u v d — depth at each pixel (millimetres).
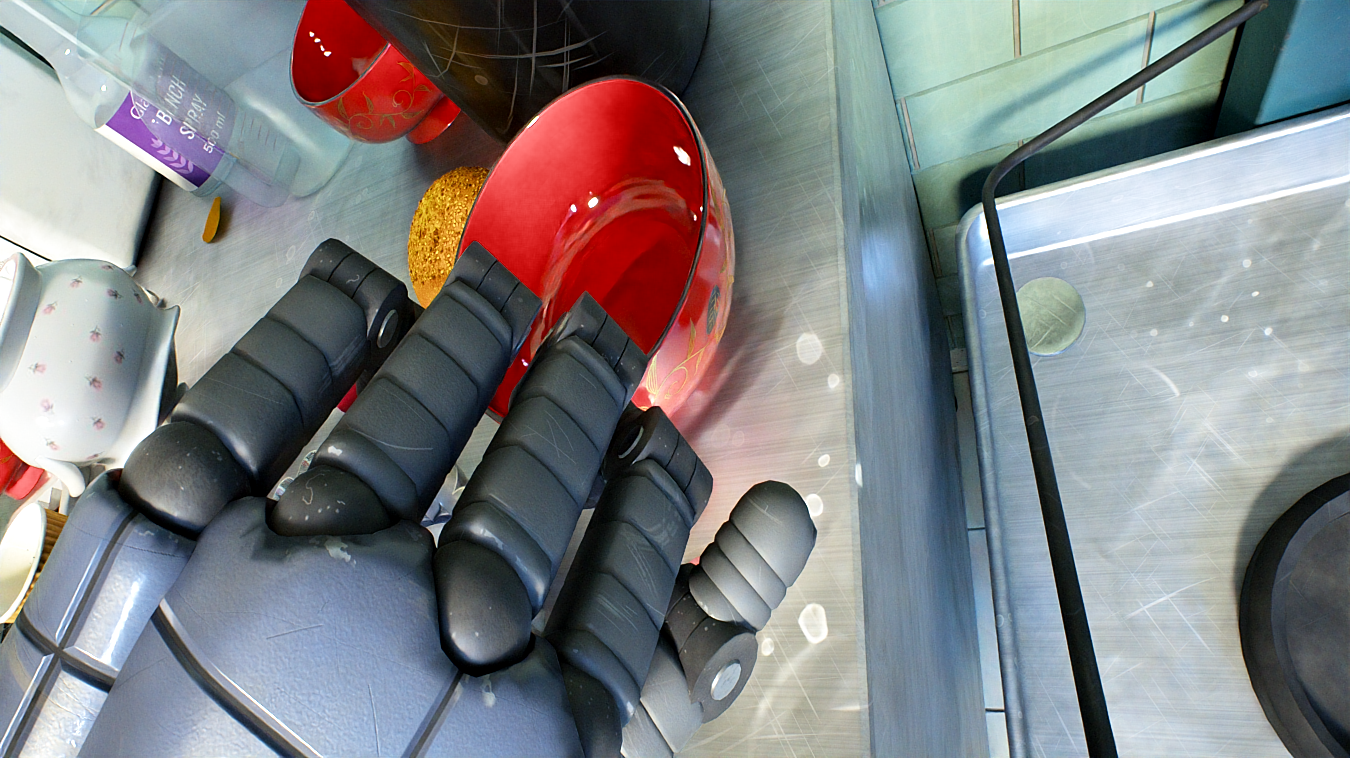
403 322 128
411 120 422
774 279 304
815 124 317
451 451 106
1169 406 580
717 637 122
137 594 82
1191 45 509
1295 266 566
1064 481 602
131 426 452
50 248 583
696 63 362
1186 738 516
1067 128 538
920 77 630
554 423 111
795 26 339
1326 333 544
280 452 98
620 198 328
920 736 355
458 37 291
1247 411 554
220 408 92
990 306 676
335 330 107
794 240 305
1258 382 556
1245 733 502
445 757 85
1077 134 677
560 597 111
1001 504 619
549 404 112
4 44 565
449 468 109
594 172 326
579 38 304
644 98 284
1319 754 455
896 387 416
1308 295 557
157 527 84
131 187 636
